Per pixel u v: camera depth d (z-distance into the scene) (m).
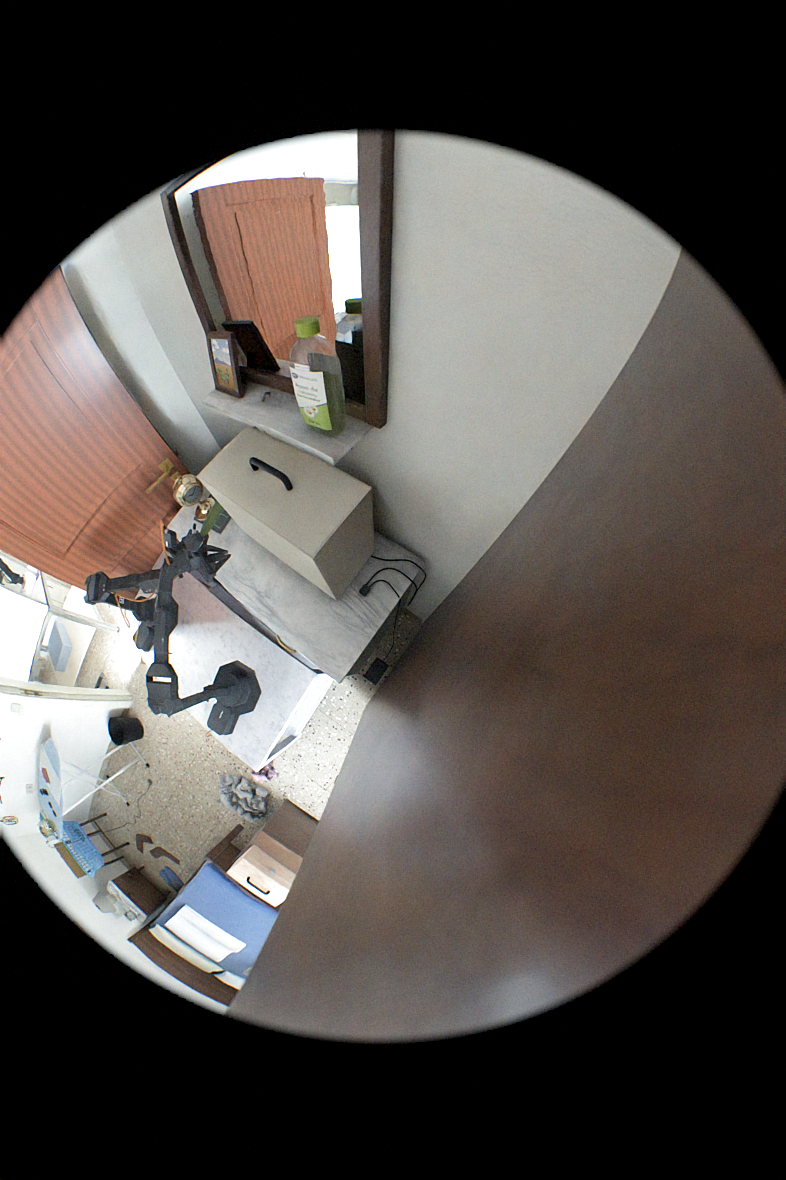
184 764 1.389
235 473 0.601
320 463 0.604
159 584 0.585
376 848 0.110
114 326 0.338
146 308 0.378
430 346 0.298
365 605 0.861
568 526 0.169
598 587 0.094
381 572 0.890
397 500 0.727
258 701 0.941
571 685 0.077
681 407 0.055
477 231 0.108
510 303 0.181
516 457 0.383
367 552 0.849
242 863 0.765
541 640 0.121
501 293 0.175
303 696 0.953
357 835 0.146
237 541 0.922
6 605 0.524
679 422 0.057
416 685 0.396
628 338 0.124
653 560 0.063
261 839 0.933
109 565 0.900
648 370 0.094
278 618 0.847
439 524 0.699
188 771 1.376
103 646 1.596
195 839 1.199
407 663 0.809
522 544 0.293
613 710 0.051
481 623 0.267
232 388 0.528
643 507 0.079
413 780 0.148
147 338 0.506
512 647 0.153
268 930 0.636
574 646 0.090
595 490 0.144
